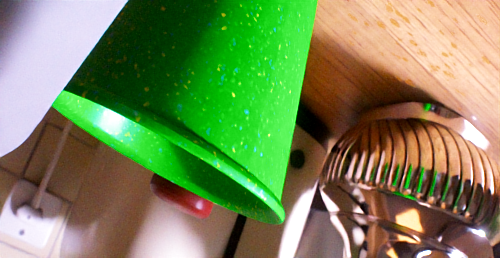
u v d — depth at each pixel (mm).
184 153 172
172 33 104
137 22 106
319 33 243
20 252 572
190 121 99
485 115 238
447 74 222
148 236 282
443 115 249
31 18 59
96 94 96
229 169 100
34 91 78
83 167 614
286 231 333
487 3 169
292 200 335
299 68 129
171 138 94
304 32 130
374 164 246
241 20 110
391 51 227
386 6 196
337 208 278
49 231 561
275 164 117
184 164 172
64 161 603
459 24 186
